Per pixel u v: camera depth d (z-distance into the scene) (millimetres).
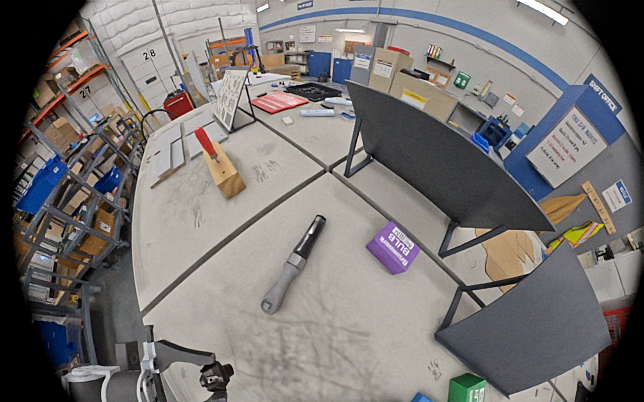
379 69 1481
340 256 325
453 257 335
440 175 265
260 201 386
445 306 264
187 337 182
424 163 280
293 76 3887
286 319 245
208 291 248
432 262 326
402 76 1357
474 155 148
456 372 170
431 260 329
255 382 165
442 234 373
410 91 1424
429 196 402
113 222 764
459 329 189
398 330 241
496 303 146
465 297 272
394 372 191
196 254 287
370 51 1361
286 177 440
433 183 318
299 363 199
